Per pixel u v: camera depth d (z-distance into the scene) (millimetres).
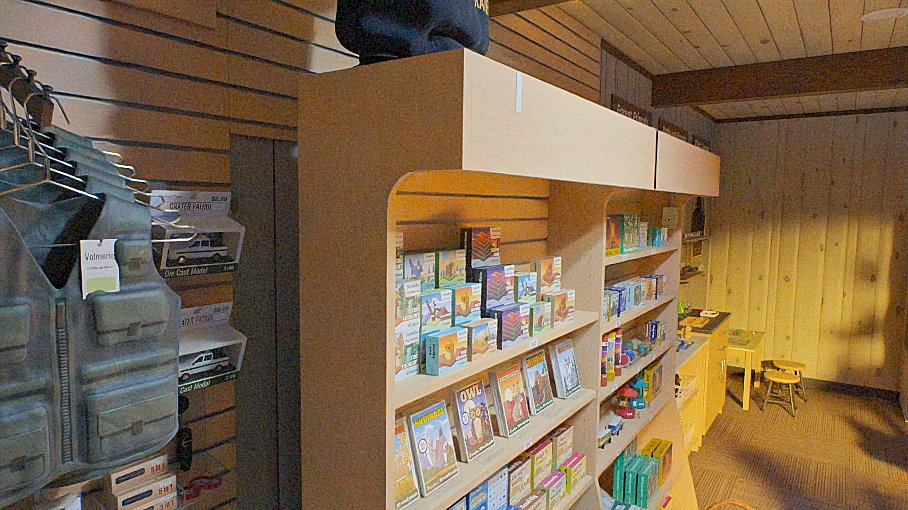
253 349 1442
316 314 1199
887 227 5364
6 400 700
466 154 975
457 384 1704
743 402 5145
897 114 5269
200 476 1259
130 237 806
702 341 4048
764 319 5999
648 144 1849
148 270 835
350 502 1177
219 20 1290
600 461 2244
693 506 3058
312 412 1226
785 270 5861
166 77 1199
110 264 787
